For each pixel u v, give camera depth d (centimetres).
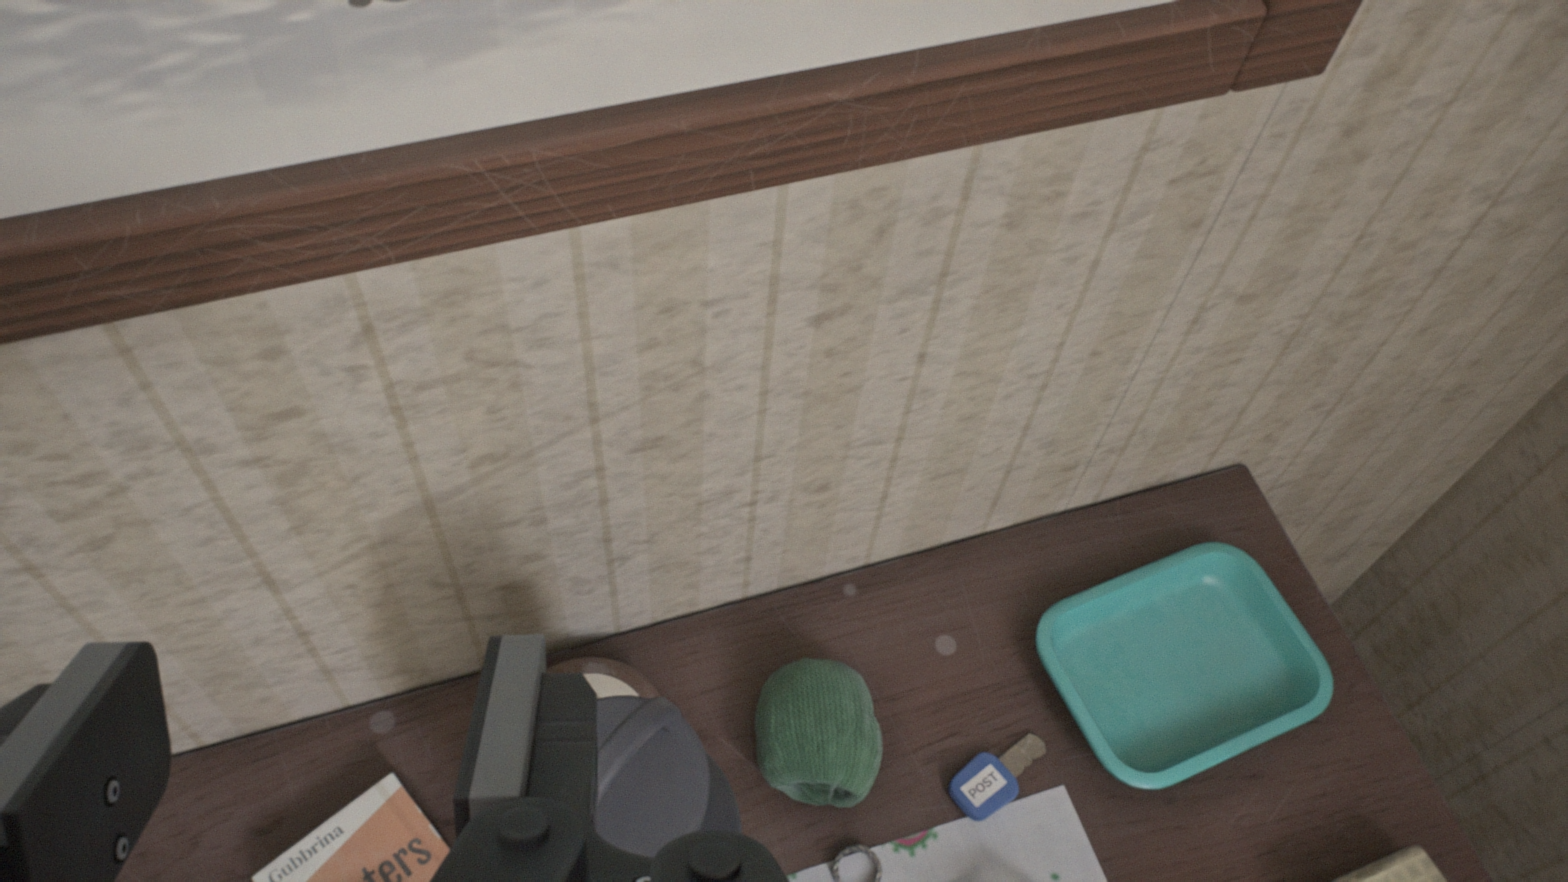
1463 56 45.5
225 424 40.8
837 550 63.9
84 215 30.3
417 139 32.1
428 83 30.7
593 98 32.8
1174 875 58.6
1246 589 65.2
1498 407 77.0
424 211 32.8
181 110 29.2
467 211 33.3
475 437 45.8
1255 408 65.6
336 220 32.1
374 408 42.6
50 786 13.3
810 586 65.3
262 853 56.9
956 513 64.8
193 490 43.2
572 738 14.8
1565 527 78.6
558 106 32.6
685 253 41.0
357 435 43.5
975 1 34.1
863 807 59.5
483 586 55.3
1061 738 61.8
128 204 30.5
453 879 11.7
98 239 30.2
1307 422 69.4
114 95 28.3
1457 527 87.5
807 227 41.8
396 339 40.0
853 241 43.2
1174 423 64.0
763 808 59.2
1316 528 85.5
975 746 61.4
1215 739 61.5
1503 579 84.5
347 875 54.3
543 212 34.2
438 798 58.6
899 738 61.4
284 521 46.4
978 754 60.5
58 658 49.3
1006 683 63.1
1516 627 84.4
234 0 27.3
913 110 35.4
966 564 66.5
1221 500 69.4
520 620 59.2
